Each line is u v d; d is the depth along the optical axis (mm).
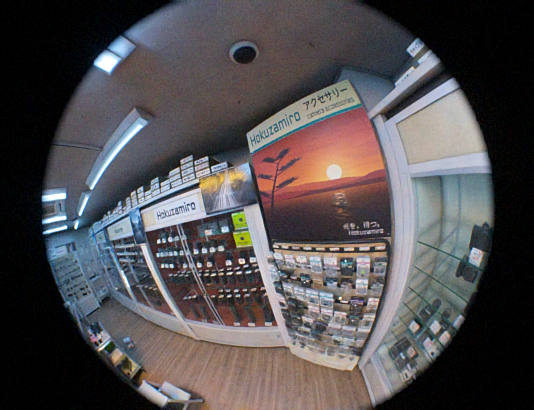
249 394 418
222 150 1365
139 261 1275
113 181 853
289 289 781
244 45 257
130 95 248
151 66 186
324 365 657
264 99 697
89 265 1298
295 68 447
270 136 778
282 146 744
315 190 677
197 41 183
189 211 1029
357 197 543
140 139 600
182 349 984
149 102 372
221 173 939
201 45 211
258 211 970
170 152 985
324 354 694
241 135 1143
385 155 420
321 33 200
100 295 1194
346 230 605
